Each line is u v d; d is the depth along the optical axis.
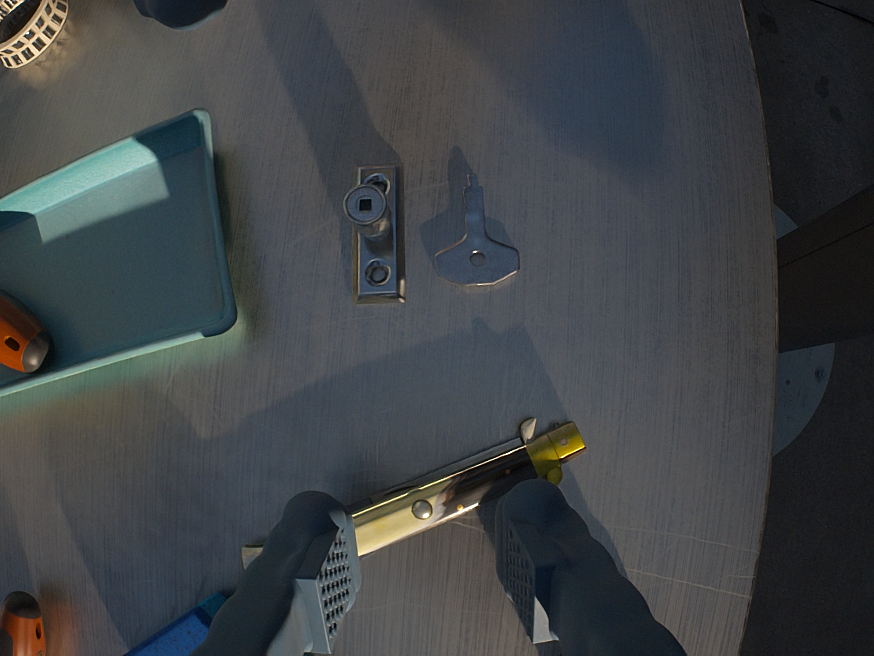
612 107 0.221
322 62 0.229
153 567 0.205
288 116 0.226
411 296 0.215
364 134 0.223
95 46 0.237
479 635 0.198
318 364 0.213
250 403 0.212
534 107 0.222
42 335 0.198
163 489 0.209
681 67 0.223
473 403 0.209
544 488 0.156
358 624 0.200
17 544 0.207
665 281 0.212
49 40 0.238
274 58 0.230
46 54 0.239
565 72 0.224
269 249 0.219
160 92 0.231
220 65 0.231
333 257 0.218
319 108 0.226
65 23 0.242
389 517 0.193
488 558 0.202
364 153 0.222
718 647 0.192
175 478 0.209
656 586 0.197
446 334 0.212
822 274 0.515
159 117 0.229
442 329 0.213
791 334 0.632
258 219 0.221
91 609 0.203
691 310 0.210
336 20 0.231
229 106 0.228
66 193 0.219
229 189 0.223
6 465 0.212
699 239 0.213
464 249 0.212
